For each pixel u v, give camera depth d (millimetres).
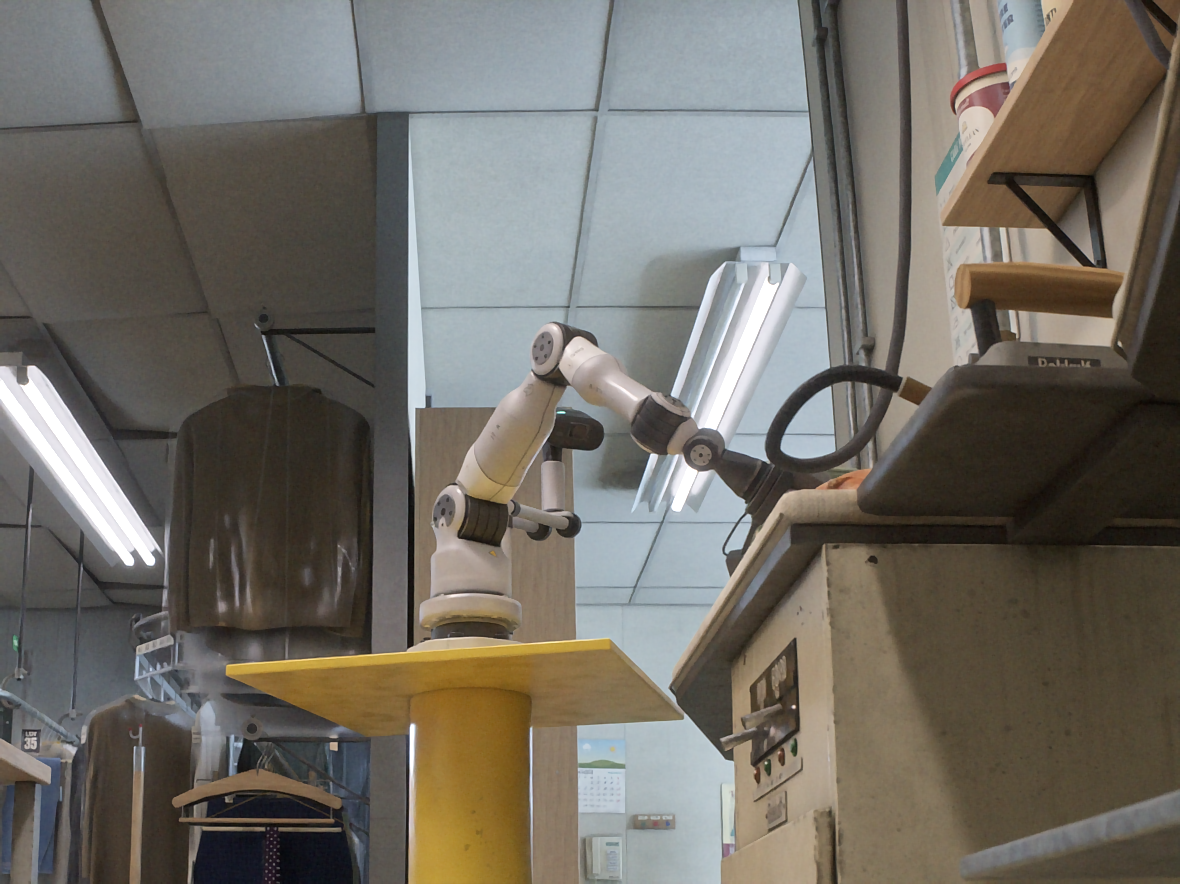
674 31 3636
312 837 4400
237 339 5495
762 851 1301
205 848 4420
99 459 6220
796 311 5172
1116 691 1107
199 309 5274
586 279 4994
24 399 5677
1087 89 1594
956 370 901
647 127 4076
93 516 6899
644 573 8431
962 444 978
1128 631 1115
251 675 1716
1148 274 734
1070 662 1114
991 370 893
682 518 7469
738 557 1624
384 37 3706
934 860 1094
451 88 3918
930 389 1036
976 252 2213
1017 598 1126
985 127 1810
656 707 1864
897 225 2646
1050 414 921
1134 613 1117
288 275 4957
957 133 2289
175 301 5181
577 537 7806
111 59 3806
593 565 8302
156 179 4406
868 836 1102
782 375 5699
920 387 1035
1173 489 1047
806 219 4539
